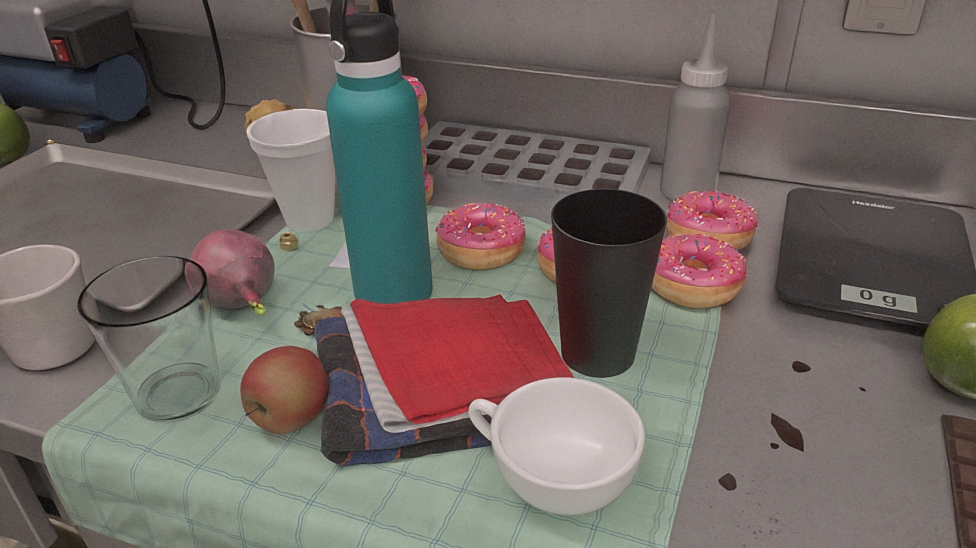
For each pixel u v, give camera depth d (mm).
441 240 749
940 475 533
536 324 676
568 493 466
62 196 896
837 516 506
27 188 915
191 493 539
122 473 557
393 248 649
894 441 559
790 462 545
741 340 657
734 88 863
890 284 689
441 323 642
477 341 627
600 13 891
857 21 795
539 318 687
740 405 593
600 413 544
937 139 807
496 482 534
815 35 822
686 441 562
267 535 523
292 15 1039
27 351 624
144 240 811
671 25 870
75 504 603
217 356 653
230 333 678
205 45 1082
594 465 535
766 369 626
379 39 563
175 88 1145
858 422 575
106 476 565
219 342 668
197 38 1080
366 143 593
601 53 916
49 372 642
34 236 823
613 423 538
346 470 546
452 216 768
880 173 846
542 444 549
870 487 525
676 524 504
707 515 509
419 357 608
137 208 869
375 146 595
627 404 520
